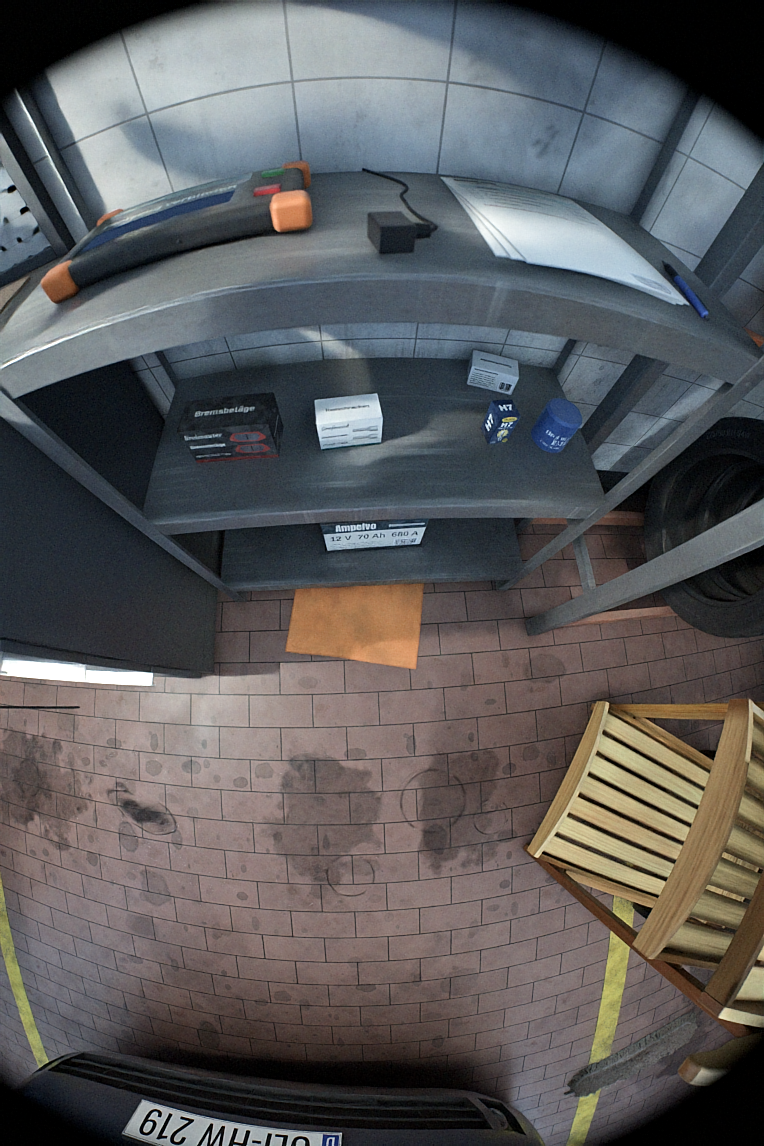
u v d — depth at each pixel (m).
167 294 0.205
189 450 0.554
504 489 0.565
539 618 0.955
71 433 0.442
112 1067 0.377
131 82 0.140
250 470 0.583
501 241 0.220
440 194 0.271
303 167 0.242
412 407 0.619
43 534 0.401
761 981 0.141
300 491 0.568
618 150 0.216
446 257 0.211
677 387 0.639
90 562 0.510
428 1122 0.331
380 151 0.280
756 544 0.305
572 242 0.225
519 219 0.237
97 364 0.241
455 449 0.589
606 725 0.783
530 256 0.208
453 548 0.964
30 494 0.371
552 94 0.171
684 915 0.274
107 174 0.244
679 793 0.709
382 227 0.189
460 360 0.661
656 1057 0.470
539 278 0.205
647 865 0.656
